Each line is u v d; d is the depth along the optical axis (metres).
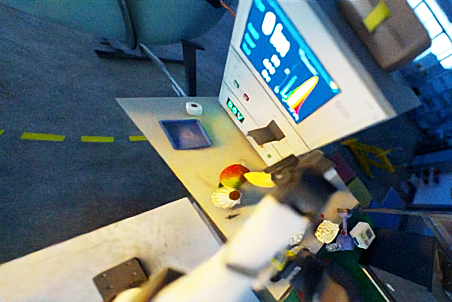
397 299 0.741
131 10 0.410
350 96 0.283
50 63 0.917
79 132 0.875
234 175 0.480
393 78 0.368
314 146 0.419
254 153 0.691
